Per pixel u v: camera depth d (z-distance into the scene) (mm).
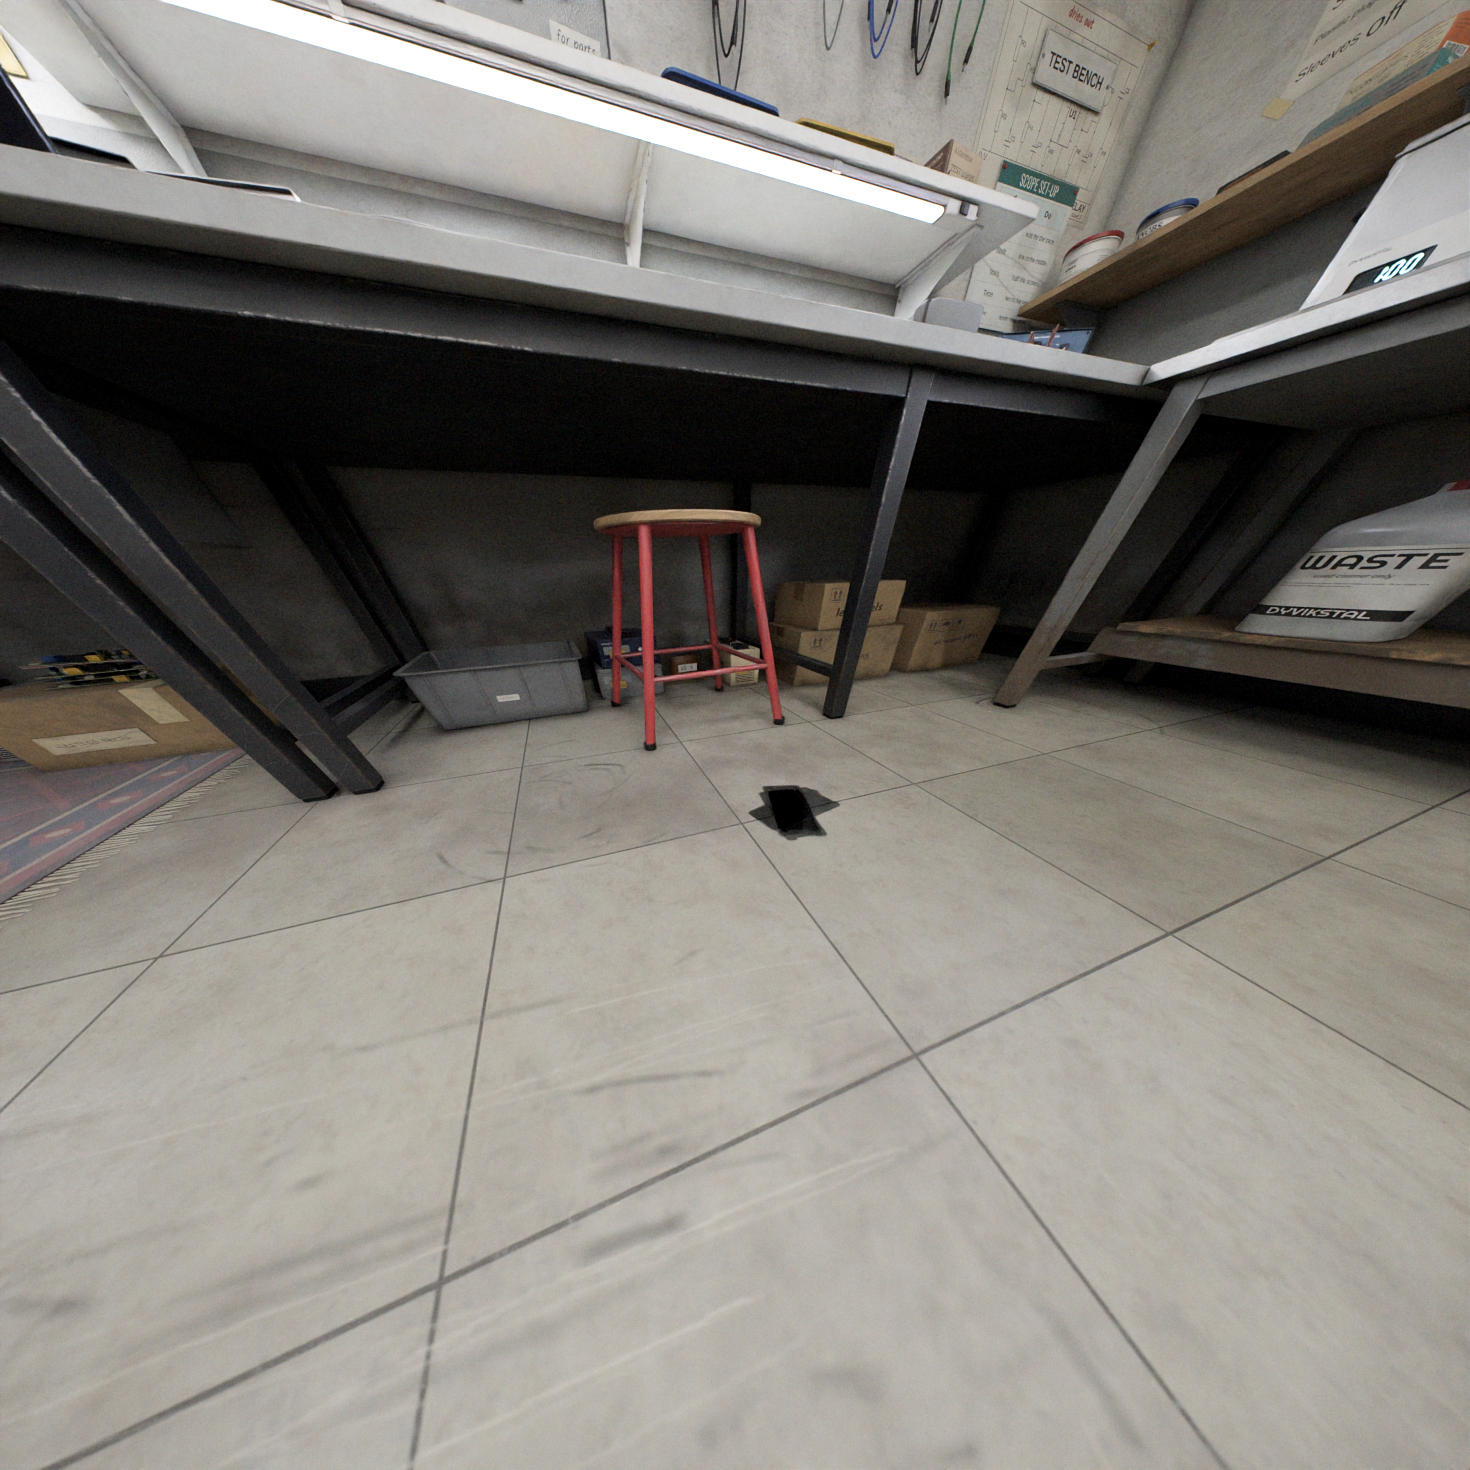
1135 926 382
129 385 446
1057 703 976
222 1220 221
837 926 390
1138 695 1017
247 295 328
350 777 625
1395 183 458
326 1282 201
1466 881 423
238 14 433
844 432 669
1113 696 1015
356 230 308
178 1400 173
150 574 411
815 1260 203
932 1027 303
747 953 366
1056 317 1022
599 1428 165
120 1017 326
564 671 909
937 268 841
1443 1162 230
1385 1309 186
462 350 393
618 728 895
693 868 471
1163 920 387
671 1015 316
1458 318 403
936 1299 191
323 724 570
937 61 727
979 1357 177
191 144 565
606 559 1089
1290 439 810
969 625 1246
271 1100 271
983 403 571
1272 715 869
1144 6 764
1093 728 828
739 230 751
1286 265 765
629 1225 216
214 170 582
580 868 476
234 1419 168
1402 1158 232
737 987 336
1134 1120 250
